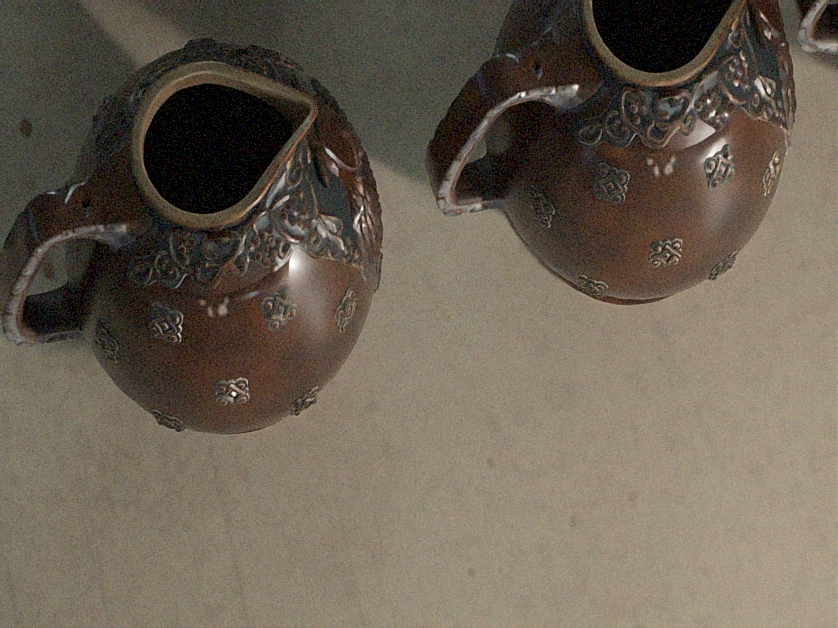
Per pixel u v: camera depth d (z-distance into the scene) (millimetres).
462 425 804
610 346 813
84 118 833
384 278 818
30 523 790
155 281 716
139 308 723
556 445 803
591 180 740
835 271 823
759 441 805
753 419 807
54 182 825
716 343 815
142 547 789
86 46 840
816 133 838
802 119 839
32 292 814
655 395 809
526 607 787
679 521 796
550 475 800
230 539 791
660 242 751
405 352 811
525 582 789
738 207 757
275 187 713
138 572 787
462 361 810
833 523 797
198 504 794
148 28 843
